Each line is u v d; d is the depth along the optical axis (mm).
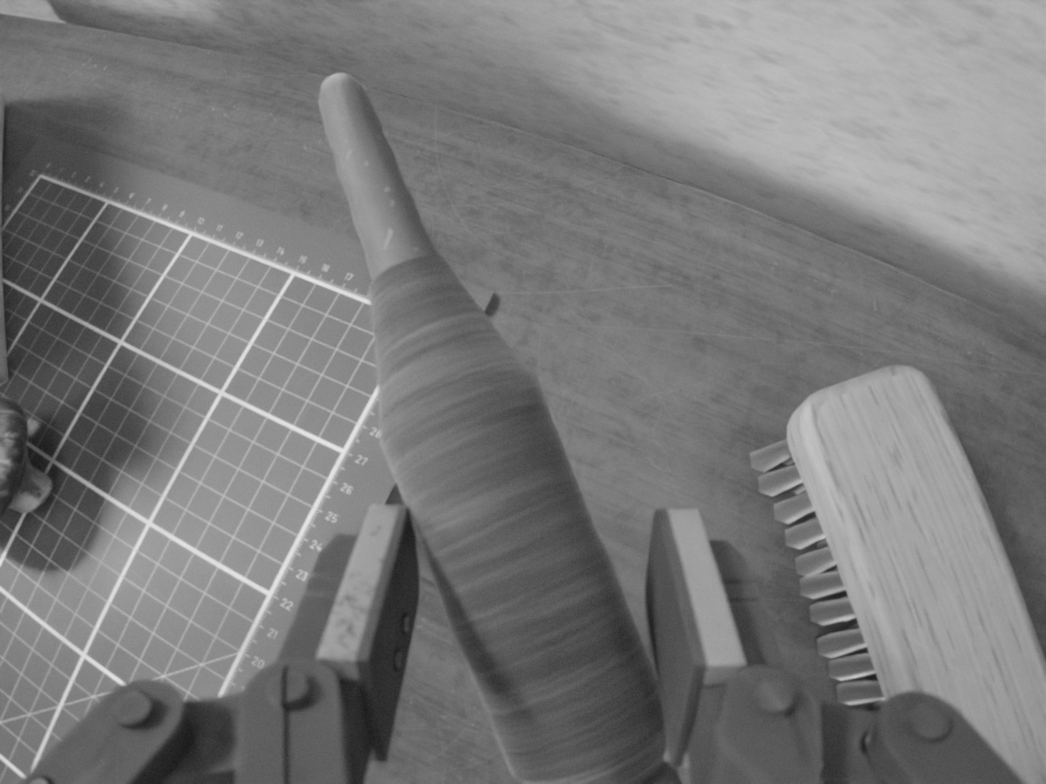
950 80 189
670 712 95
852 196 259
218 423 225
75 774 64
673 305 235
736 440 217
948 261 262
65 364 237
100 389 233
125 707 71
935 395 171
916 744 67
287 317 238
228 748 75
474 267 244
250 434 223
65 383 234
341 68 328
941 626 149
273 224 253
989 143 201
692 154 283
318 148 268
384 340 119
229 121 278
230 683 195
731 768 67
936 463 164
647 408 222
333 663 85
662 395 224
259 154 269
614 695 99
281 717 74
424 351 113
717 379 224
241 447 222
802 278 236
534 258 244
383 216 126
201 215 257
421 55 297
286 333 236
